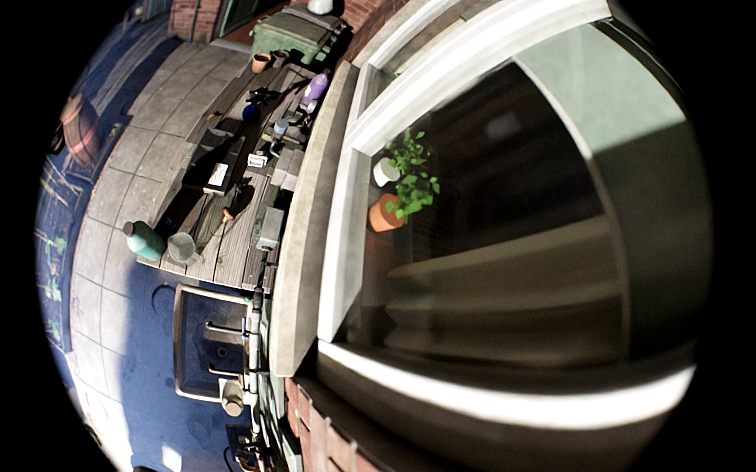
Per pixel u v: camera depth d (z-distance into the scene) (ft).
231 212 1.948
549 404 0.276
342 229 1.481
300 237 1.597
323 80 2.644
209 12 2.386
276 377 1.403
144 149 2.742
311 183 1.760
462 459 0.397
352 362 0.965
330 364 1.144
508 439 0.309
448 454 0.443
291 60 3.304
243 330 1.814
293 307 1.434
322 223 1.747
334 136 2.042
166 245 1.505
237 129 2.249
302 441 0.942
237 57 4.750
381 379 0.769
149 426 1.300
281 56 2.627
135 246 0.940
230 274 1.950
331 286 1.355
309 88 2.766
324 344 1.264
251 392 1.488
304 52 3.146
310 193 1.734
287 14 2.672
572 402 0.230
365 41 2.428
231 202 2.100
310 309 1.511
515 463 0.265
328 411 0.842
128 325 2.021
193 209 1.779
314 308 1.533
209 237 1.867
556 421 0.237
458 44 0.810
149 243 1.095
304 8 3.091
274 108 2.672
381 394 0.742
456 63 0.893
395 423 0.674
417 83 1.089
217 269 1.864
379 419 0.750
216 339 2.876
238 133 2.254
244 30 4.920
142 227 1.001
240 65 4.837
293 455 0.876
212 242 1.881
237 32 4.686
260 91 2.542
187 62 3.353
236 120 2.247
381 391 0.748
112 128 1.645
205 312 2.881
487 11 0.612
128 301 2.178
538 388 0.349
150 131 2.822
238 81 2.291
